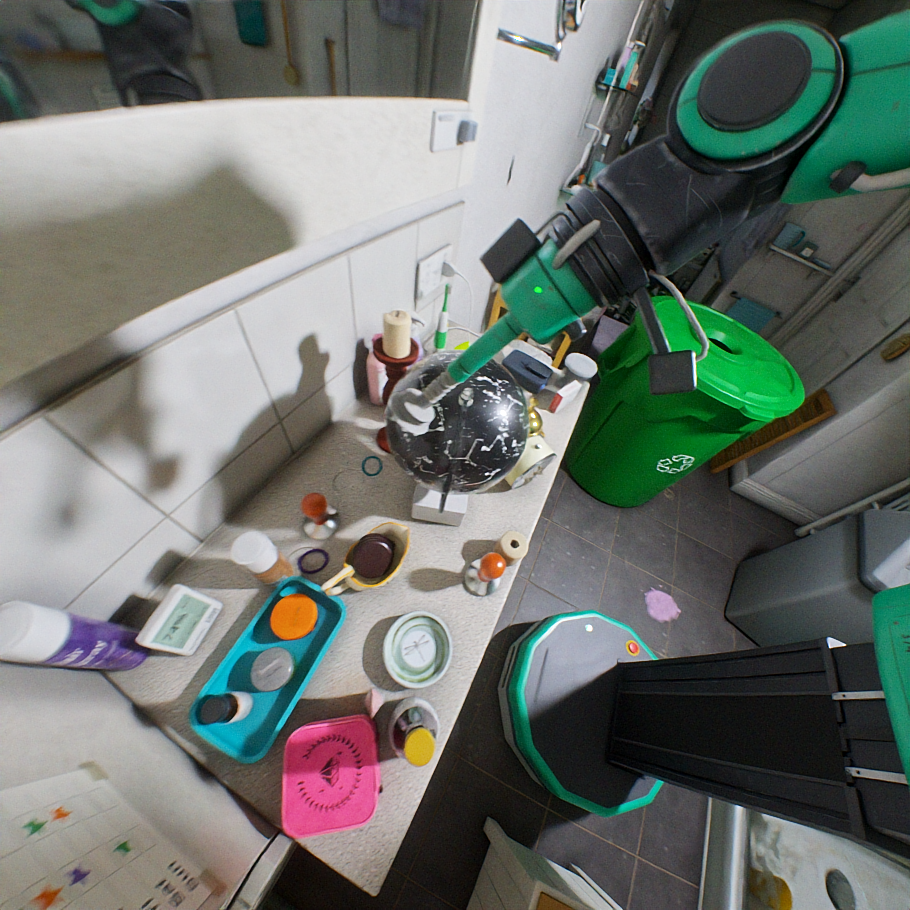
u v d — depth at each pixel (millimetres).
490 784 961
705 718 642
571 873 788
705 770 583
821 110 110
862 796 357
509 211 1008
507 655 1163
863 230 1618
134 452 325
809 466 1598
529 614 1301
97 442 287
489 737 1037
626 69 1053
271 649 391
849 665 447
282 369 471
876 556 943
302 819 293
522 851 768
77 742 242
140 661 370
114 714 313
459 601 497
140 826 211
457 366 246
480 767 984
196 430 385
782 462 1658
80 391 257
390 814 340
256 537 383
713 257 2492
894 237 1524
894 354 1205
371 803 311
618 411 1355
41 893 135
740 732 557
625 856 889
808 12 2249
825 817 378
